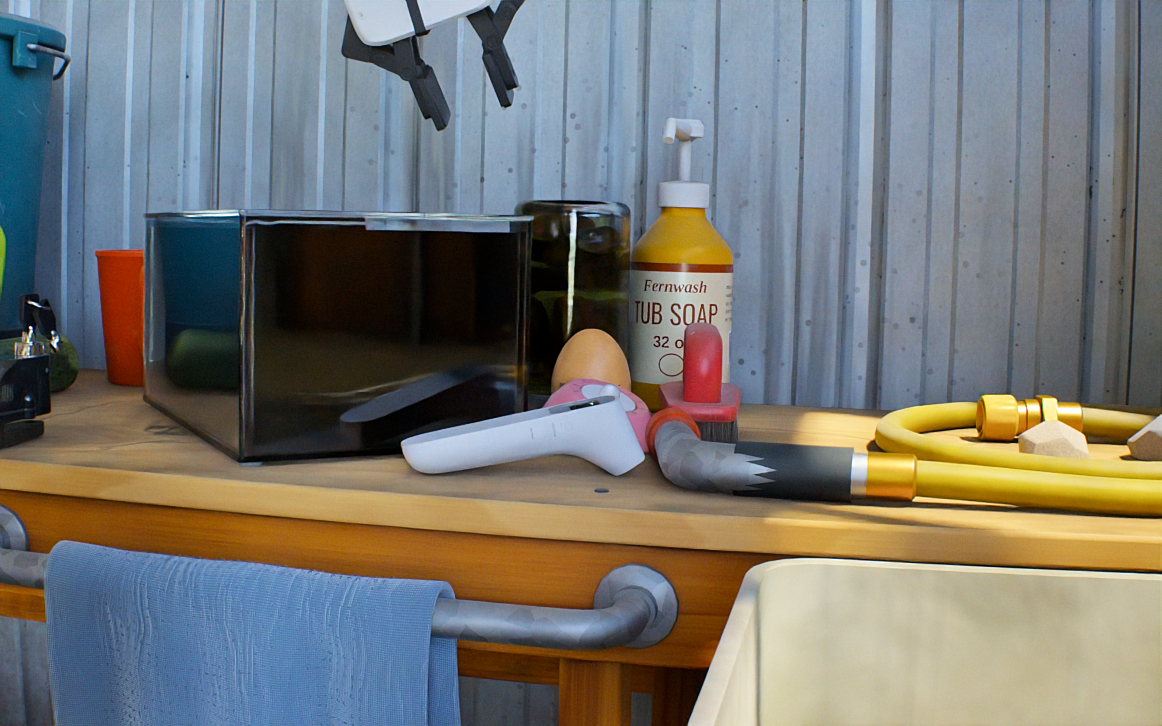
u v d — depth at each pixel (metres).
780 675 0.608
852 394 1.262
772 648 0.603
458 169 1.309
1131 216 1.176
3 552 0.752
